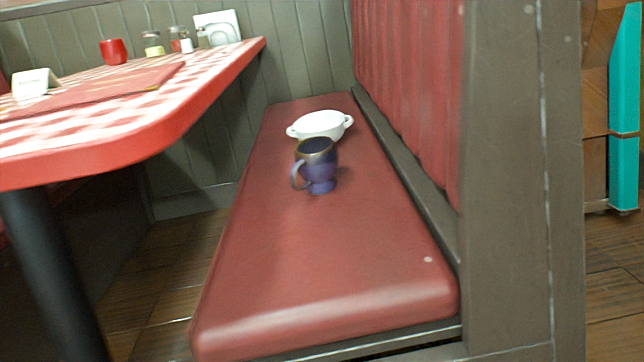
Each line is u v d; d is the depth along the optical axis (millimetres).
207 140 1333
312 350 396
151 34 1103
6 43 1208
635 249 868
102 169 305
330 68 1311
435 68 462
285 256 477
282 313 391
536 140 326
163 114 352
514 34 304
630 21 827
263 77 1299
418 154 587
